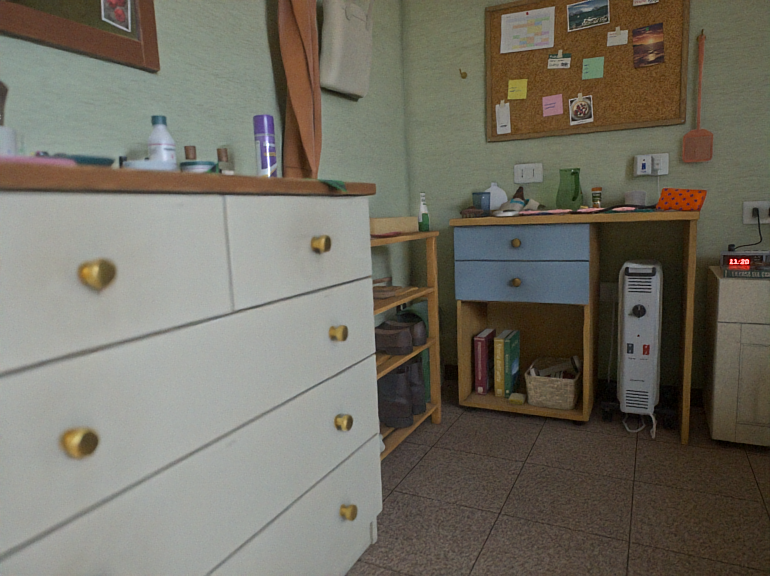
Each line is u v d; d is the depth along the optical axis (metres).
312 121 1.554
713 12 1.873
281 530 0.931
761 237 1.831
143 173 0.644
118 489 0.642
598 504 1.426
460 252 1.992
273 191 0.866
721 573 1.145
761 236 1.831
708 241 1.979
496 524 1.355
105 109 1.109
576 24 2.057
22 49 0.962
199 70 1.333
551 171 2.188
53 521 0.572
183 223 0.720
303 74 1.524
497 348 2.097
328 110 1.860
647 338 1.764
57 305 0.570
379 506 1.271
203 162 1.076
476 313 2.226
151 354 0.679
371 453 1.227
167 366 0.702
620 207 1.771
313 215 0.993
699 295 2.017
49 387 0.565
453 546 1.274
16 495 0.538
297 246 0.951
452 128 2.345
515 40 2.165
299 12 1.508
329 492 1.069
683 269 1.929
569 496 1.471
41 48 0.991
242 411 0.834
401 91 2.385
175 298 0.711
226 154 1.270
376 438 1.248
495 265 1.940
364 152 2.098
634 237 2.087
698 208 1.697
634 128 2.026
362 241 1.163
